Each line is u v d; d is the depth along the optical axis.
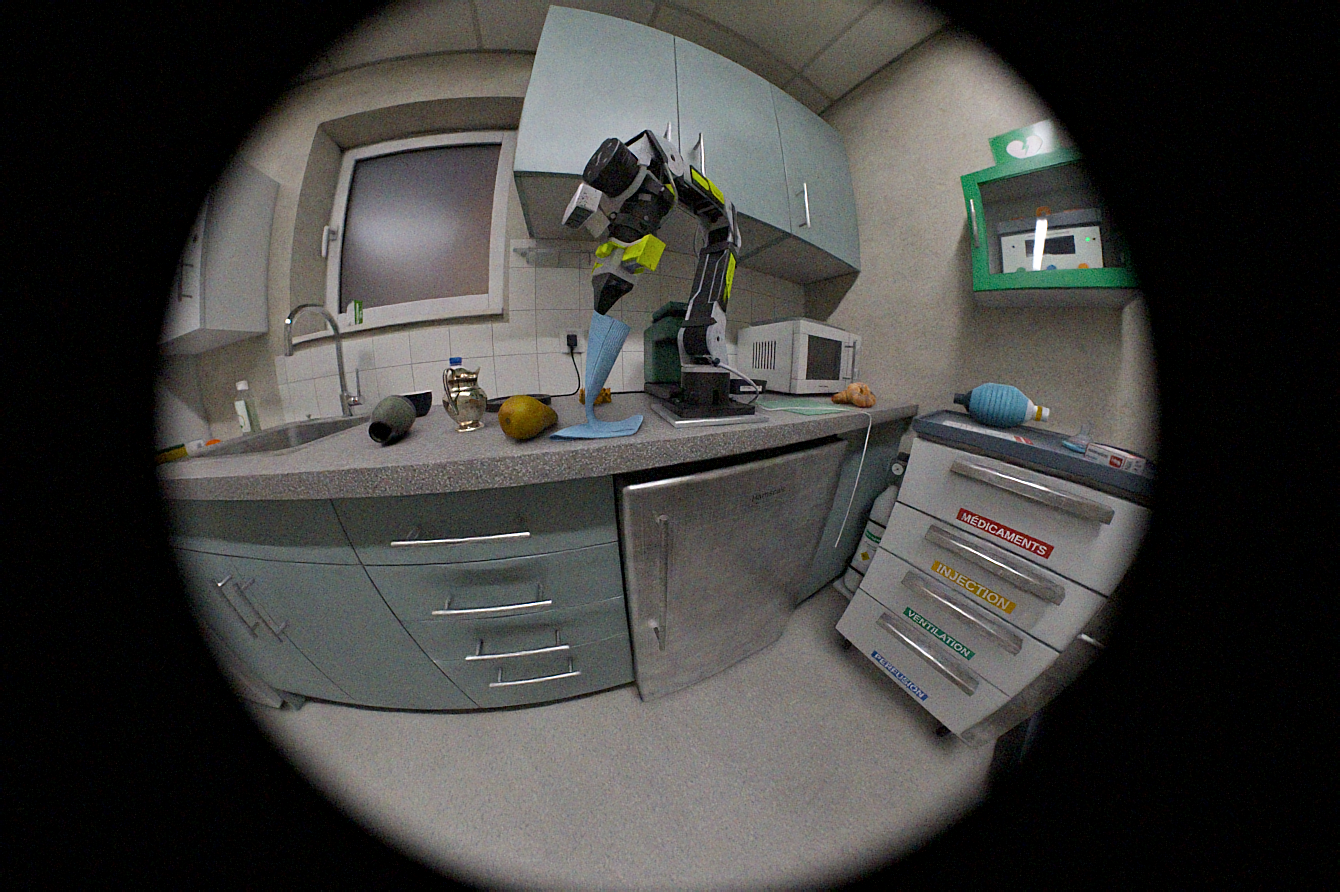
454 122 0.477
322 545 0.191
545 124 0.333
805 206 0.573
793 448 0.445
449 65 0.302
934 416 0.484
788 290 1.044
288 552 0.161
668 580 0.377
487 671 0.338
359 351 0.514
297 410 0.435
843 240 0.707
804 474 0.442
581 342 0.781
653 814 0.219
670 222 0.621
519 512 0.304
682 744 0.393
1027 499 0.194
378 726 0.237
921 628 0.342
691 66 0.368
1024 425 0.321
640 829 0.185
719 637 0.500
